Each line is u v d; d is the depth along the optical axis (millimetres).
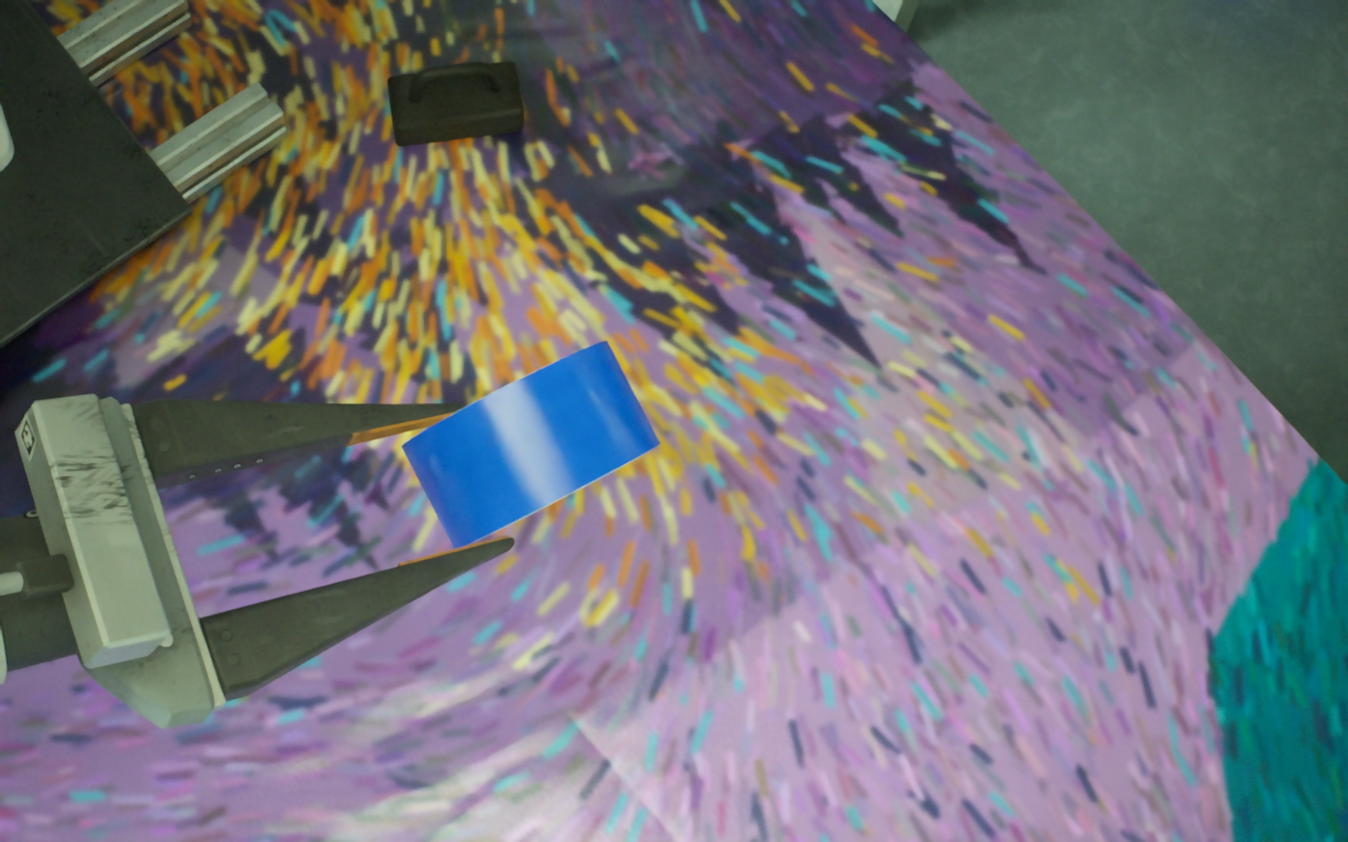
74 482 535
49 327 941
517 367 961
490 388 955
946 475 963
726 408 965
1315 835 903
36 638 560
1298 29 2095
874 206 1024
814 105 1047
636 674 902
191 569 898
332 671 885
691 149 1026
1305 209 1990
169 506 910
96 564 528
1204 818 901
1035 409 984
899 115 1050
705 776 885
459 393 952
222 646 594
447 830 861
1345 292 1952
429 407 677
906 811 888
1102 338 1006
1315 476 987
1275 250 1963
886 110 1051
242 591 896
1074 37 2047
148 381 935
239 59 1019
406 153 1005
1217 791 908
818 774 891
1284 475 985
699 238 1003
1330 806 910
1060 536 956
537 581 916
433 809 864
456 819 863
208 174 974
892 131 1045
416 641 896
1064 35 2047
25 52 966
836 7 1077
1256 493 979
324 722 875
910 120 1050
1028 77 2016
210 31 1025
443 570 650
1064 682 923
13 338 903
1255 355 1906
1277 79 2060
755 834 876
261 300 961
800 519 944
